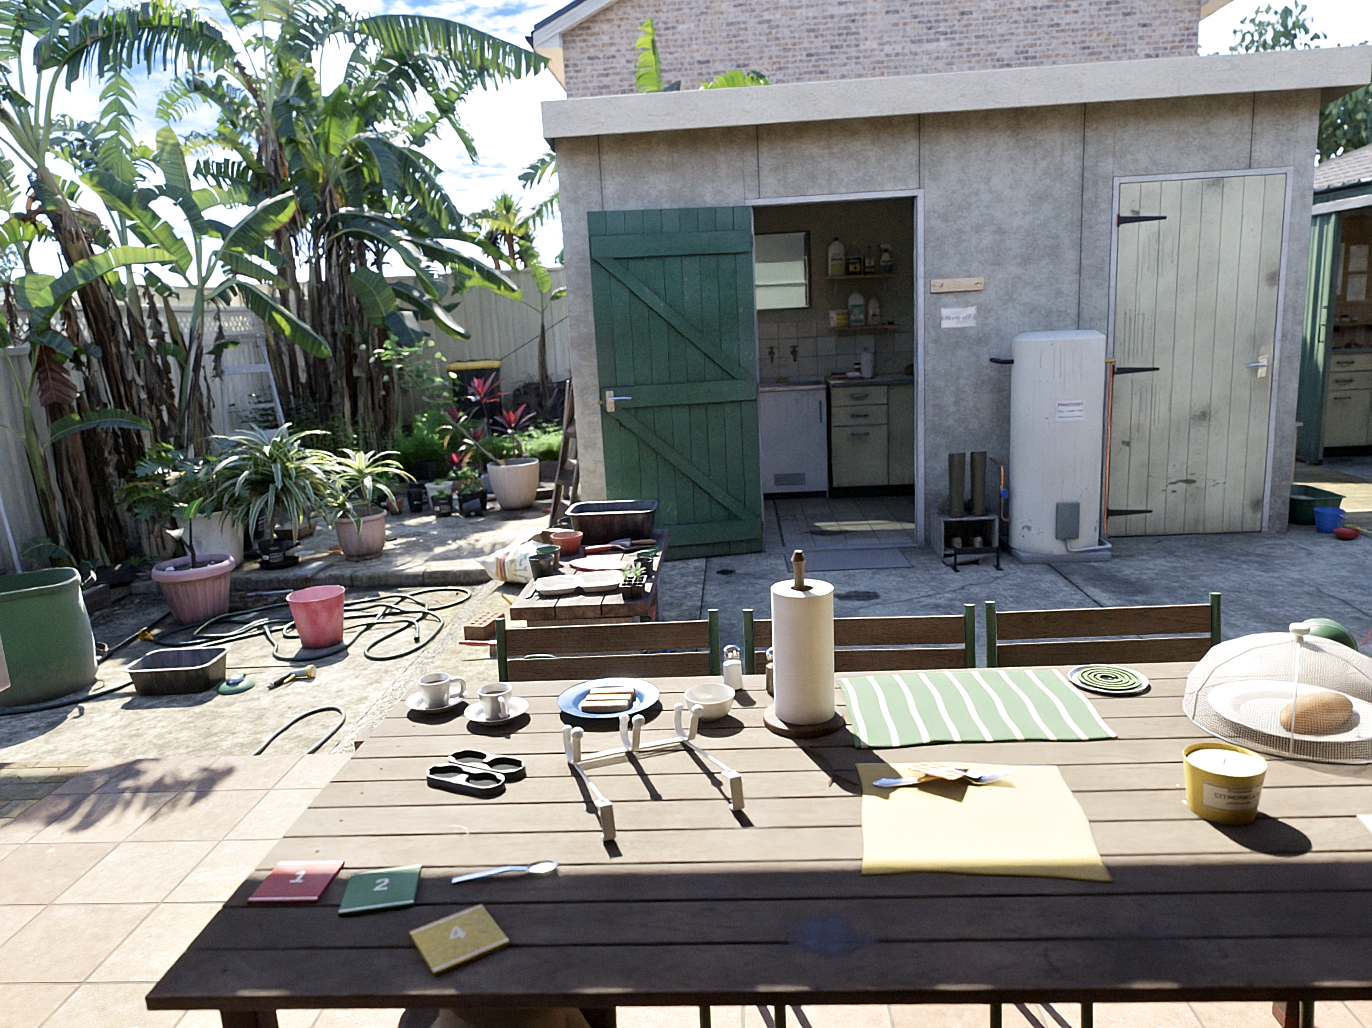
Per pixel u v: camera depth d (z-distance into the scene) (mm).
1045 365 5070
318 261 9362
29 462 5864
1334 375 7773
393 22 9191
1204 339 5444
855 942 1079
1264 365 5398
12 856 2777
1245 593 4561
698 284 5436
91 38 5510
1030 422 5184
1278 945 1033
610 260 5318
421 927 1133
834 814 1347
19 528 6134
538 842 1316
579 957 1073
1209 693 1637
